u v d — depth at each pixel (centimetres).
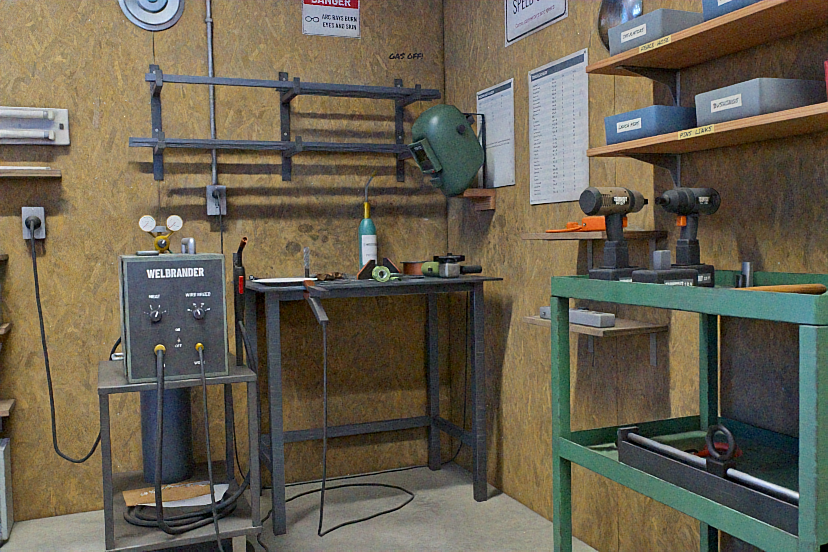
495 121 297.9
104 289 292.8
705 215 196.9
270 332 262.6
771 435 175.7
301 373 322.5
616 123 195.9
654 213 215.0
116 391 215.0
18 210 280.9
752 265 170.9
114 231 293.3
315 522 277.8
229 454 277.3
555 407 175.4
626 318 228.5
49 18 282.1
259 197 313.1
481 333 292.5
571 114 249.9
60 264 286.8
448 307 346.4
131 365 217.1
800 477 113.6
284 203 316.9
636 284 146.9
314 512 288.0
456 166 290.9
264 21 310.9
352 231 328.2
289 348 320.2
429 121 288.3
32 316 284.0
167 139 291.8
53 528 277.7
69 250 287.7
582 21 243.0
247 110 309.8
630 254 225.5
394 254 335.7
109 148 291.4
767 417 180.9
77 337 290.0
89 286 290.8
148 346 218.6
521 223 283.5
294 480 323.3
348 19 323.6
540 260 272.2
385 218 333.5
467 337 329.9
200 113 303.2
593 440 181.3
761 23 159.7
